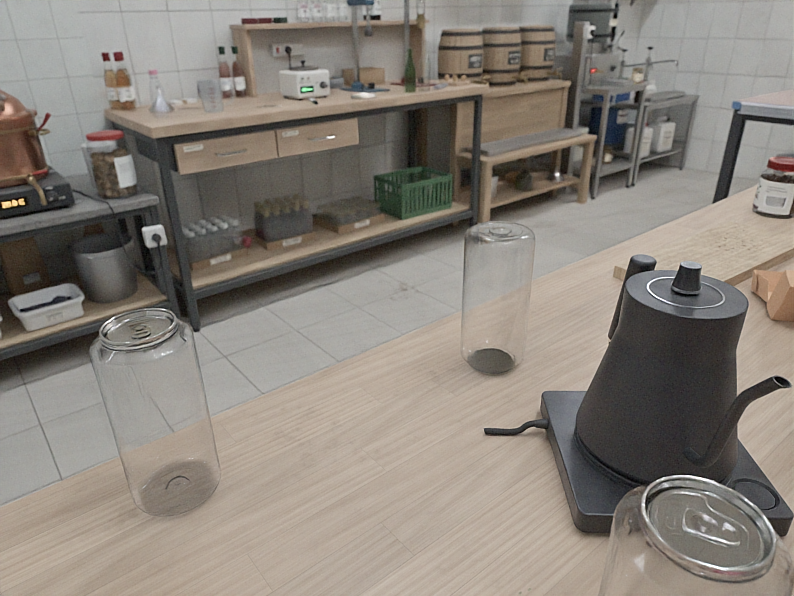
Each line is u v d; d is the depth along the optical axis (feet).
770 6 13.518
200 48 8.979
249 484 1.676
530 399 2.016
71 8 7.768
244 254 9.056
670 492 0.915
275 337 8.078
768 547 0.816
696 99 15.126
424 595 1.345
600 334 2.409
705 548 0.819
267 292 9.405
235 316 8.669
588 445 1.608
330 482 1.677
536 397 2.025
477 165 10.741
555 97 12.795
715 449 1.294
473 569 1.405
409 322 8.393
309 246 9.415
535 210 12.980
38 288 8.015
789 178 3.648
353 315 8.622
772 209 3.660
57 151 8.223
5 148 6.417
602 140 13.037
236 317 8.639
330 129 8.504
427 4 11.353
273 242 9.251
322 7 10.008
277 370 7.323
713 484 0.914
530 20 13.274
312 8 9.497
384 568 1.413
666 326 1.379
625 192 14.114
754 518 0.865
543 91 12.475
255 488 1.661
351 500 1.613
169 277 7.753
